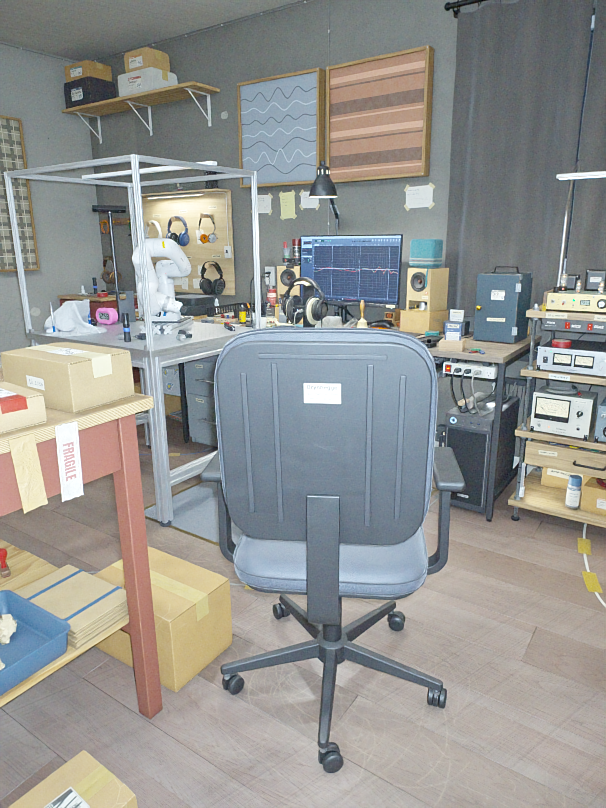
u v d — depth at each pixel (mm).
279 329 1098
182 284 4073
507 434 2691
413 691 1581
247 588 2054
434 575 2125
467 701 1545
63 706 1541
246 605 1960
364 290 3002
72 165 2288
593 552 2271
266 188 3525
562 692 1573
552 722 1476
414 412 1084
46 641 1261
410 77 2825
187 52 3625
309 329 1092
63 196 4200
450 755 1384
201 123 3691
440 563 1452
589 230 2548
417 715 1501
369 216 3184
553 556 2245
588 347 2291
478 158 2714
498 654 1719
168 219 4006
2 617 1371
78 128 4218
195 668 1637
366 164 3059
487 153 2704
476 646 1753
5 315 3978
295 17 3160
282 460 1153
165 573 1740
